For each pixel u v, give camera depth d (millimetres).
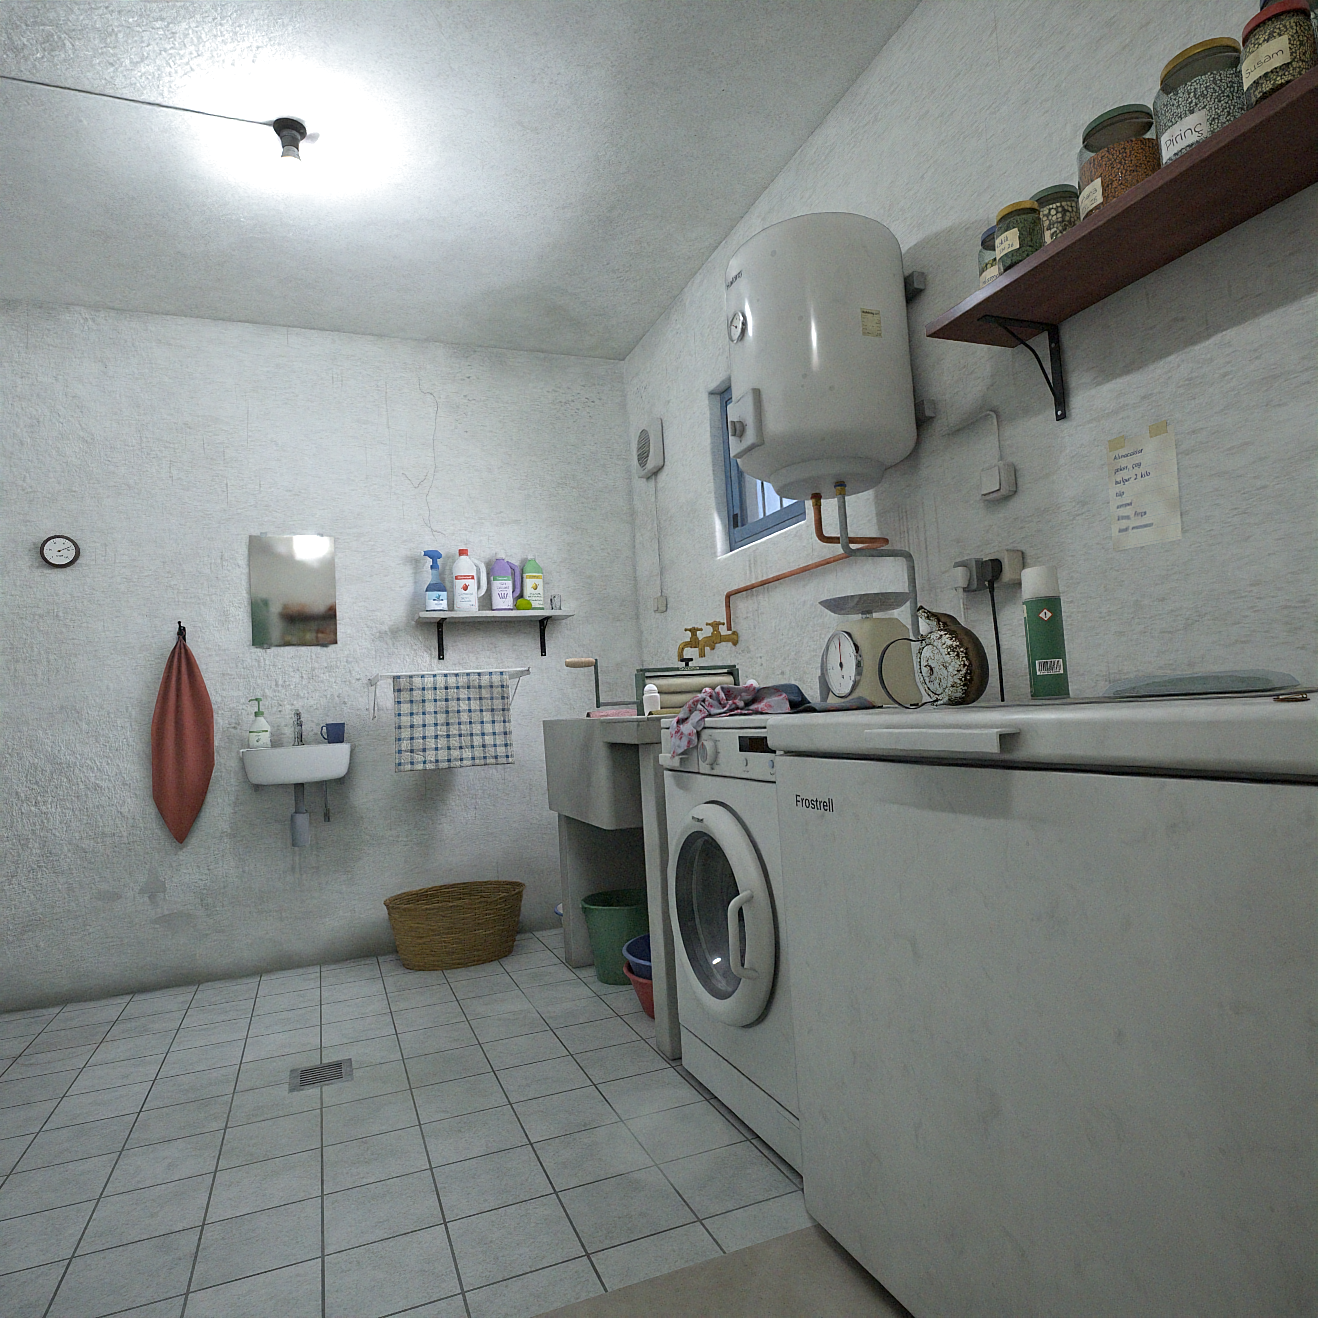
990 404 1791
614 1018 2441
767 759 1605
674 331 3310
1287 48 1021
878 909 1189
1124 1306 837
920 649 1469
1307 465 1226
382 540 3397
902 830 1134
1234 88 1200
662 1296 1275
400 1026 2481
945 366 1913
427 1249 1424
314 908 3195
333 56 2004
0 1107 2088
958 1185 1054
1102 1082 853
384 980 2937
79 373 3062
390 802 3325
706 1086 1926
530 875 3499
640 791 2461
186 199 2505
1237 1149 728
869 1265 1235
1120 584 1516
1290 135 1087
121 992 2950
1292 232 1235
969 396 1847
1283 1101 691
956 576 1801
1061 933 895
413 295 3147
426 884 3347
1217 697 949
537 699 3573
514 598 3574
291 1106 1996
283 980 3009
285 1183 1658
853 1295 1253
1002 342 1683
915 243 1993
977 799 1003
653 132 2336
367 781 3301
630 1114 1856
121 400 3104
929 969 1092
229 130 2229
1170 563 1426
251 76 2050
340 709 3287
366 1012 2620
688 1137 1742
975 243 1816
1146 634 1471
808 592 2469
